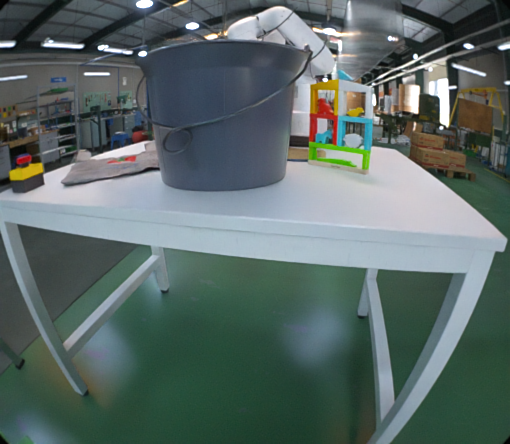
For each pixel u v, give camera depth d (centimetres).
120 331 115.4
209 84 38.4
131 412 77.2
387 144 761.0
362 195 44.7
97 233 44.3
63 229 46.3
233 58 36.6
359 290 145.7
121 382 89.1
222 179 45.1
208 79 38.0
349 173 58.9
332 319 126.0
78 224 44.8
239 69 37.9
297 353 107.7
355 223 34.2
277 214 37.0
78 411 72.0
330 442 68.8
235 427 76.1
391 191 47.3
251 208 39.1
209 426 75.9
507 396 64.0
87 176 54.5
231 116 39.7
